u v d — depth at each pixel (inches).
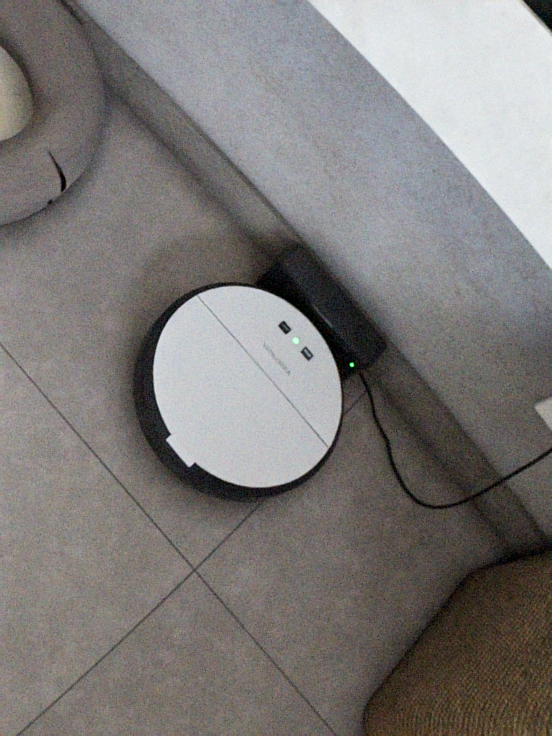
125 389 50.73
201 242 54.82
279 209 52.23
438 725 38.98
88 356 50.98
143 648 46.11
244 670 46.60
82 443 49.24
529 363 42.57
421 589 49.96
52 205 53.76
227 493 46.96
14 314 51.01
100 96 50.50
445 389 49.39
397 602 49.42
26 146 47.69
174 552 48.13
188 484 48.28
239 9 44.46
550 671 33.70
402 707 42.96
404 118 40.24
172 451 46.91
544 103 21.00
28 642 45.22
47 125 48.24
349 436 52.35
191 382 47.96
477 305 43.50
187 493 49.37
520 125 22.10
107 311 52.11
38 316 51.23
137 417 50.31
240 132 50.74
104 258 53.21
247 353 49.30
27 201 48.32
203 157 54.25
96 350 51.19
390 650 48.37
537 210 23.31
